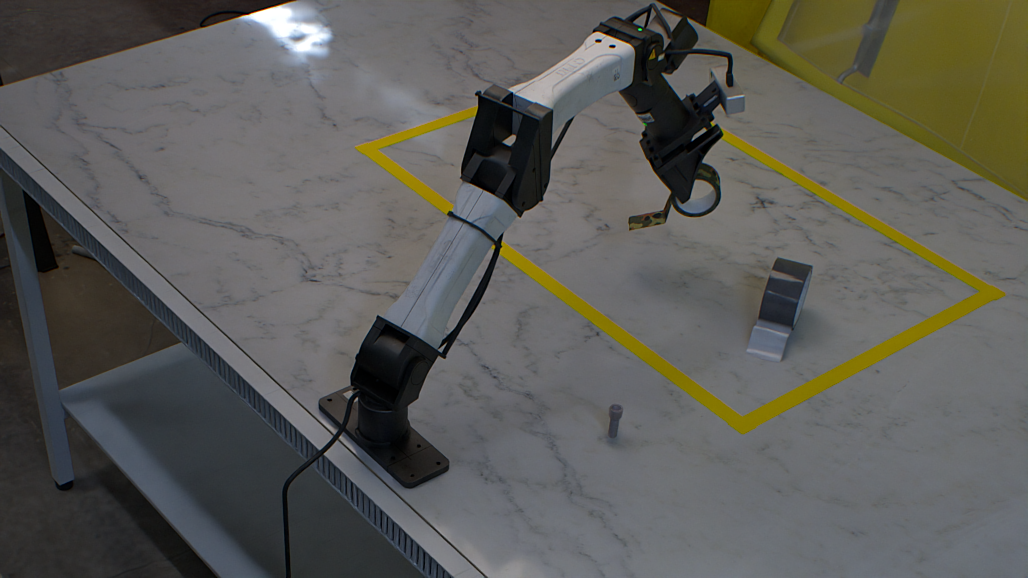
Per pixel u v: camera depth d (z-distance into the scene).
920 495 1.881
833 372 2.053
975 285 2.210
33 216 3.584
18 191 2.639
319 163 2.402
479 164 1.825
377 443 1.894
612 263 2.225
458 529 1.815
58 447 3.048
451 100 2.558
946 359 2.082
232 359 2.043
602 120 2.524
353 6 2.799
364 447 1.907
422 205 2.323
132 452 2.878
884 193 2.385
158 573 2.971
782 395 2.015
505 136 1.834
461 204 1.829
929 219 2.334
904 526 1.841
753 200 2.359
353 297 2.147
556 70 1.833
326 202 2.321
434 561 1.788
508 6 2.817
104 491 3.134
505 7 2.813
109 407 2.970
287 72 2.612
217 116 2.498
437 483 1.873
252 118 2.497
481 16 2.784
